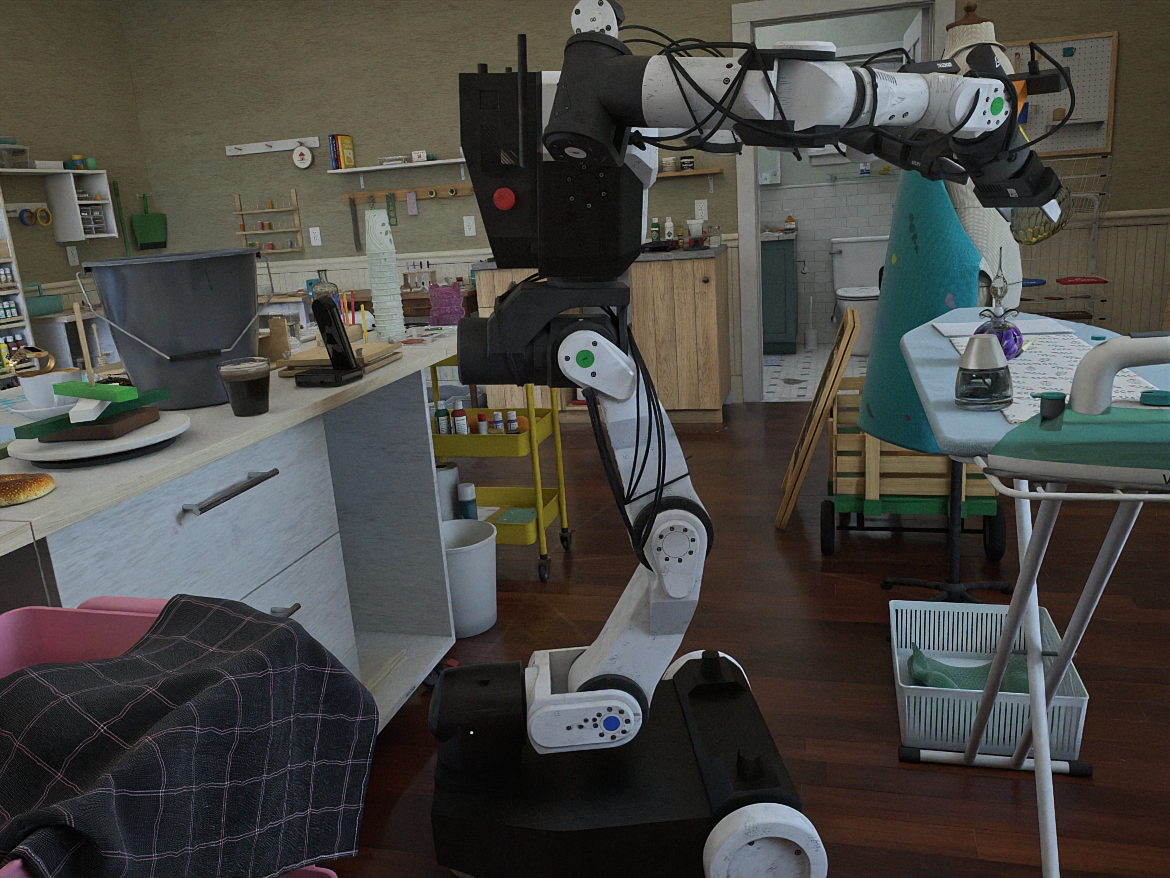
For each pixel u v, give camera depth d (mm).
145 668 829
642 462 1454
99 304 5153
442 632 2314
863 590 2686
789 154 6678
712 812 1512
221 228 5809
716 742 1668
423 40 5160
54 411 1642
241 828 778
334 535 1737
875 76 1110
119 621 949
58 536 1118
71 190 5033
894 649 2079
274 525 1550
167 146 5760
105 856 610
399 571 2301
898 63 6272
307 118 5464
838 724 2027
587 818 1520
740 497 3584
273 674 823
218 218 5796
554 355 1473
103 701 754
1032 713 1410
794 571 2855
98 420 1337
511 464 4279
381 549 2298
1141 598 2507
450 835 1562
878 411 2311
